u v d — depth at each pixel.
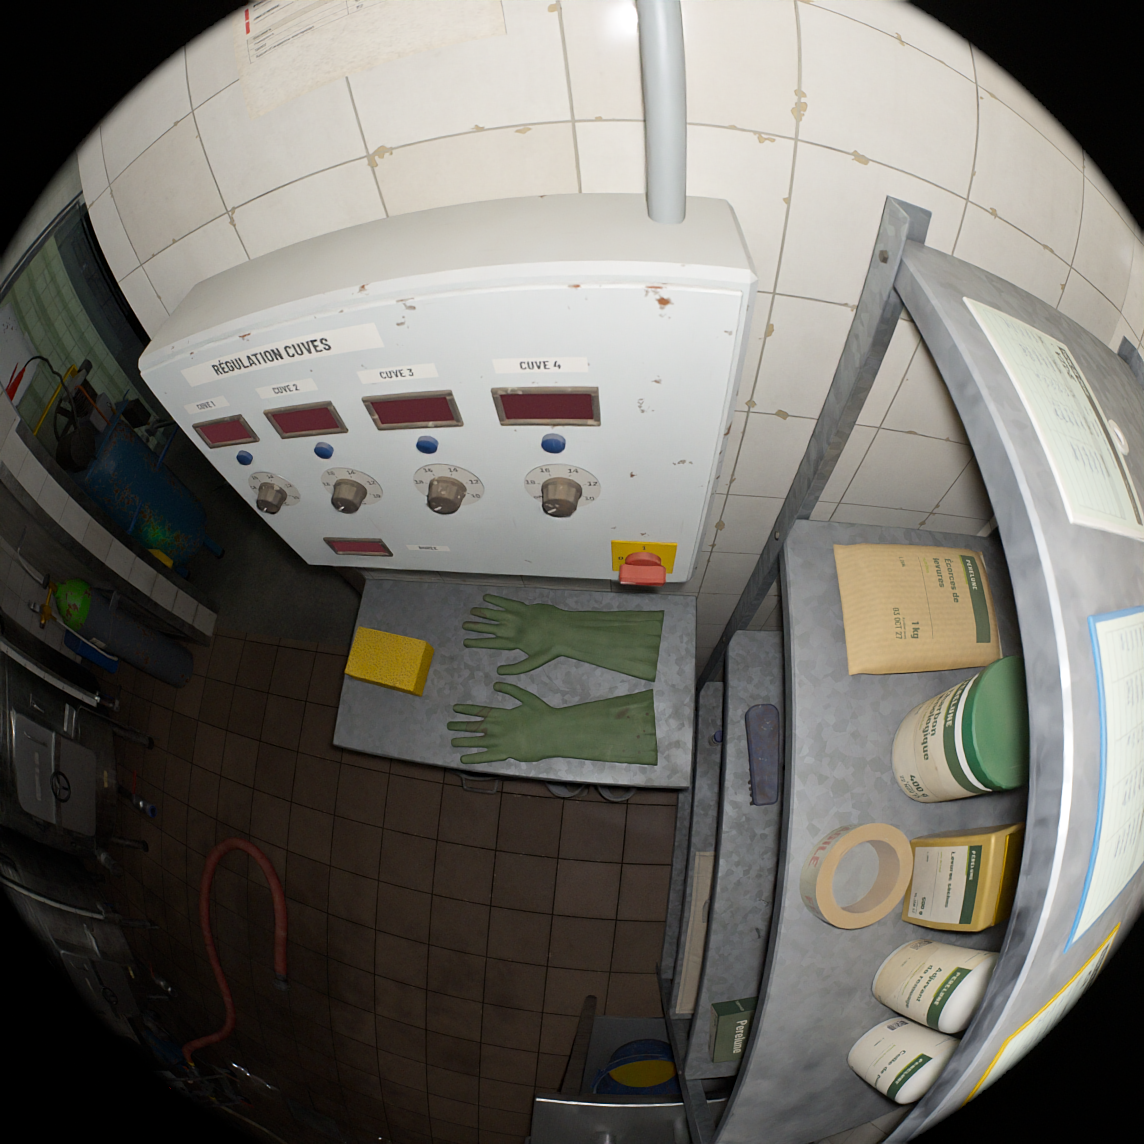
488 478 0.442
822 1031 0.321
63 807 0.859
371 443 0.405
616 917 1.436
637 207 0.288
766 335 0.415
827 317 0.381
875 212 0.271
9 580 1.217
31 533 1.011
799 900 0.405
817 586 0.546
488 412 0.366
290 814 1.631
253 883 1.494
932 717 0.389
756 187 0.283
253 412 0.366
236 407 0.359
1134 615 0.118
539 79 0.216
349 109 0.221
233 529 2.228
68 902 0.656
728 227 0.272
